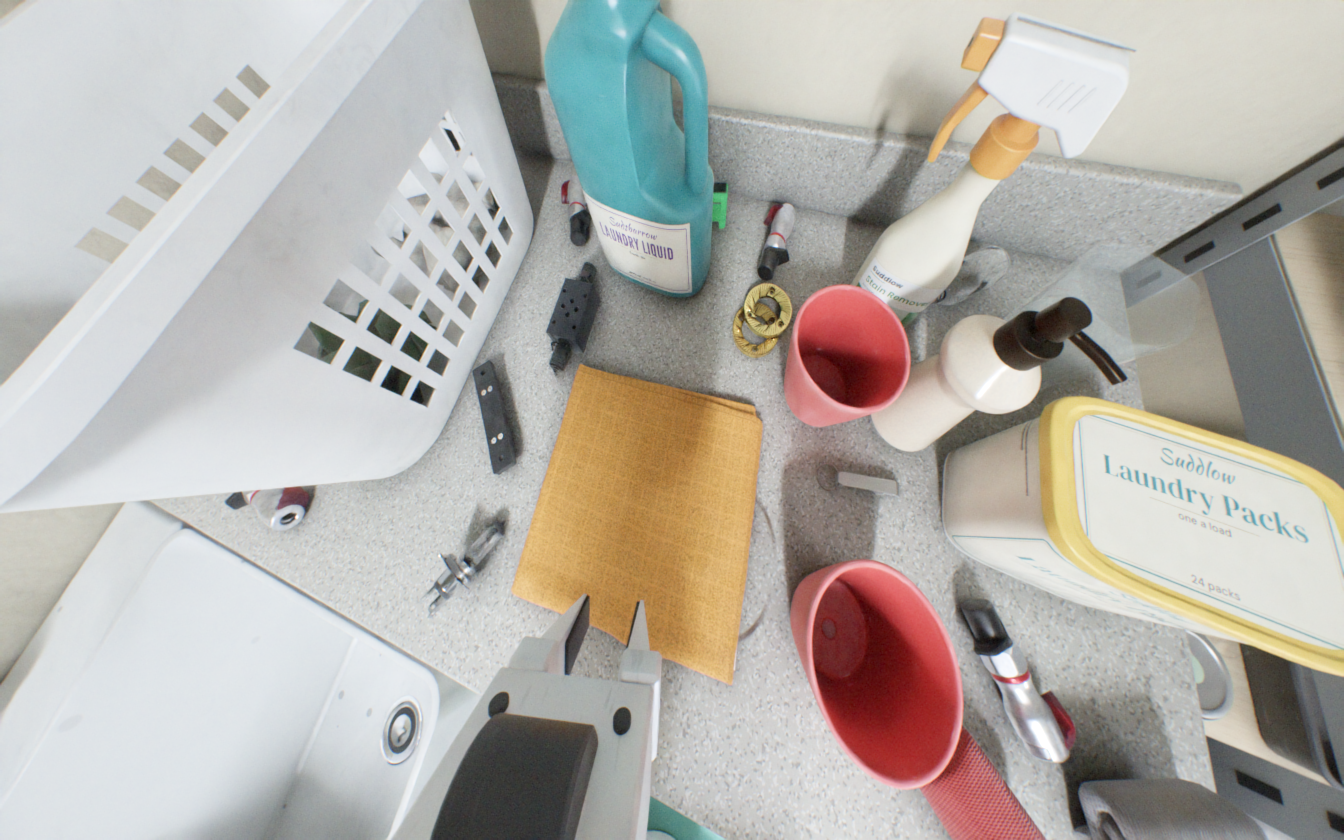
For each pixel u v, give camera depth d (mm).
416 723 581
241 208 171
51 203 263
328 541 357
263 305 201
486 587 328
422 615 325
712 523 313
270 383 214
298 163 200
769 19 307
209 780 468
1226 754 250
